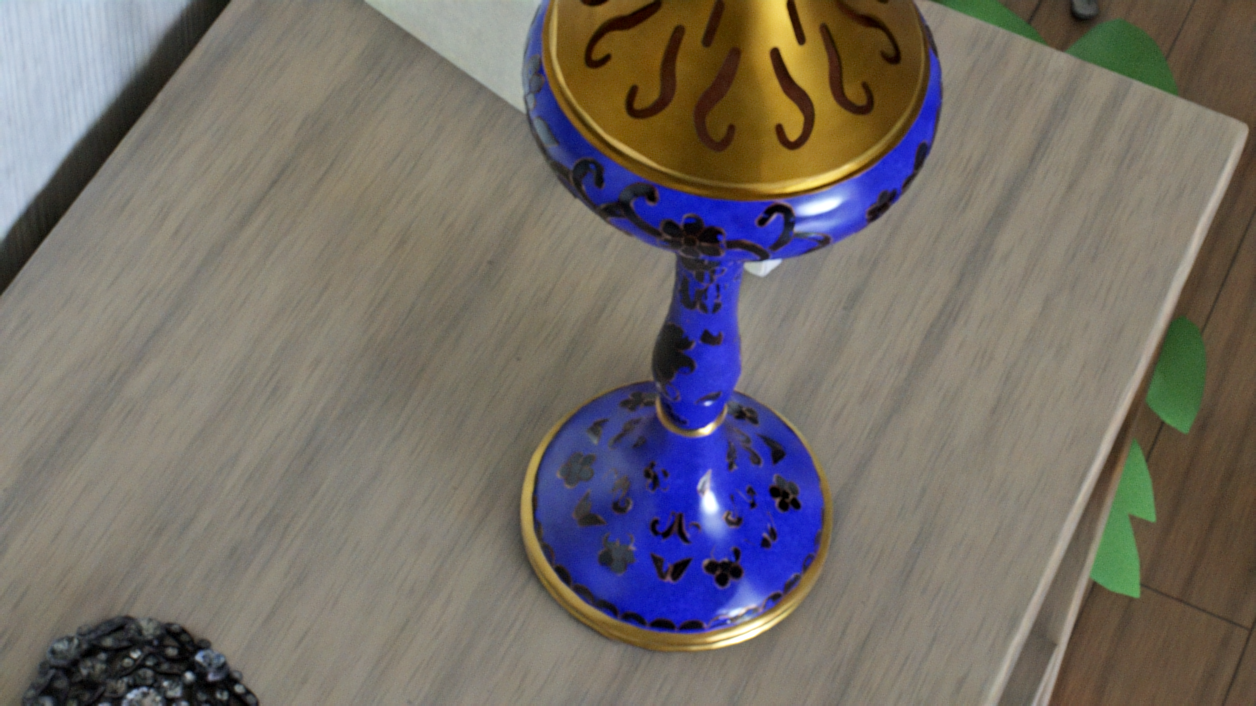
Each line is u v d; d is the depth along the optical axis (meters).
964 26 0.828
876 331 0.759
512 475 0.720
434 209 0.767
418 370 0.736
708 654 0.696
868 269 0.771
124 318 0.735
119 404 0.720
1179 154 0.808
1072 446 0.744
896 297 0.767
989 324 0.765
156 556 0.695
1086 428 0.748
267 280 0.747
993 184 0.794
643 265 0.764
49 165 0.761
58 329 0.731
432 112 0.787
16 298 0.735
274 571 0.696
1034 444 0.743
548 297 0.754
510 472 0.720
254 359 0.732
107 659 0.671
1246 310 1.567
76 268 0.743
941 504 0.729
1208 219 0.797
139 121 0.774
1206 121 0.816
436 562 0.703
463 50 0.791
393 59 0.797
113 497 0.703
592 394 0.737
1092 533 0.947
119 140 0.796
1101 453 0.744
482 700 0.681
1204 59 1.675
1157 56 1.291
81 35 0.750
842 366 0.751
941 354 0.757
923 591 0.713
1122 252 0.784
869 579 0.713
